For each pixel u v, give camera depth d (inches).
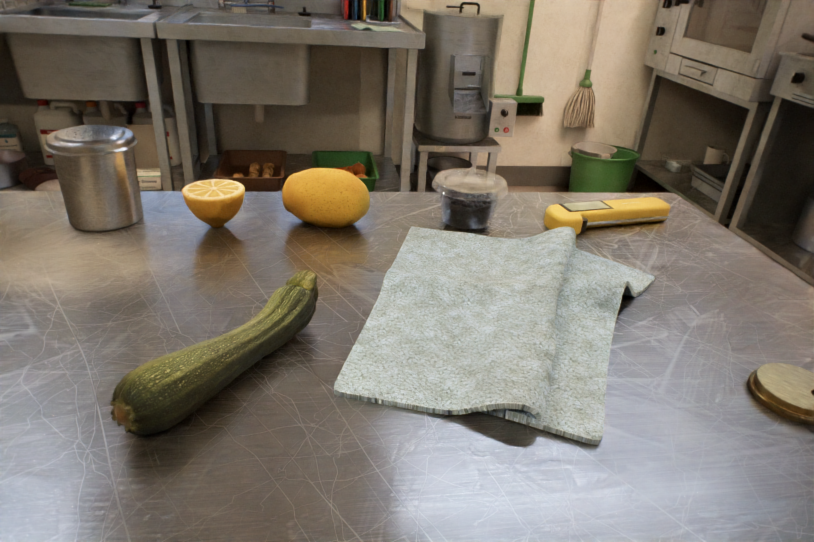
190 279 19.65
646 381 16.22
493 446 13.74
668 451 13.92
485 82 102.54
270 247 22.04
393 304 18.68
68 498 11.82
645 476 13.20
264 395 14.83
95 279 19.30
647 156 135.65
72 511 11.56
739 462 13.74
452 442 13.78
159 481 12.32
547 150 131.46
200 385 13.60
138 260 20.58
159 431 13.11
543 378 15.23
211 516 11.64
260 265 20.77
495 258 21.94
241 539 11.23
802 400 15.25
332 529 11.54
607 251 23.42
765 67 91.04
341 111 120.92
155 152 108.09
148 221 23.42
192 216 24.08
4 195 24.86
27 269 19.61
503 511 12.15
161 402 12.78
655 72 122.19
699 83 105.06
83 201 21.65
